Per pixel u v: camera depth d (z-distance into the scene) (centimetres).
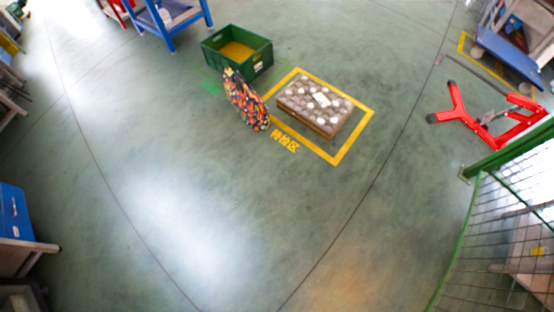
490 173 84.4
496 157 75.5
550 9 88.7
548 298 49.6
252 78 136.9
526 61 123.4
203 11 155.5
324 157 111.4
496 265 70.7
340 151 112.5
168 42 148.4
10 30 266.5
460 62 97.3
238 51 145.1
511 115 85.1
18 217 74.3
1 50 149.6
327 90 120.0
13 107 131.3
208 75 145.1
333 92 121.2
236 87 110.4
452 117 114.8
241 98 109.7
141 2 199.3
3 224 61.8
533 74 115.2
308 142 116.0
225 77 117.4
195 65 151.7
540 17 102.0
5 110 154.7
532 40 138.9
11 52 235.7
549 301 48.7
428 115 116.1
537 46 118.5
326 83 135.5
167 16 138.9
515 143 65.0
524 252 64.1
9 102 125.8
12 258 64.3
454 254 69.1
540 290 53.0
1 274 59.4
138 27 174.2
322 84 122.9
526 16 112.8
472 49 145.1
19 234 68.2
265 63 137.6
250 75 133.0
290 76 139.8
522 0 106.9
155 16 125.8
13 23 268.5
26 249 68.4
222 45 147.5
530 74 115.0
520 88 127.8
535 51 122.3
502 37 145.6
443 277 66.0
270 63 141.8
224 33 141.2
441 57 98.7
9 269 63.7
